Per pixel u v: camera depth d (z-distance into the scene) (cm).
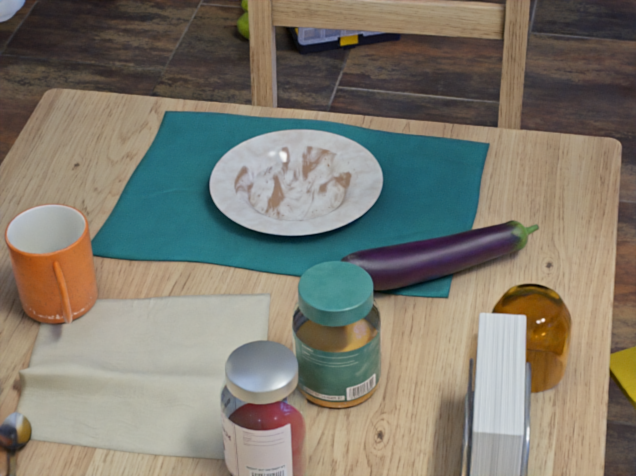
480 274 149.3
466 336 142.1
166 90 312.2
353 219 153.4
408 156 165.2
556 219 156.0
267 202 158.5
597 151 165.5
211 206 159.1
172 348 141.7
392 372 138.4
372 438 131.8
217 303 146.7
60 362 136.5
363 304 128.4
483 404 120.0
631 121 298.5
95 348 141.9
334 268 131.8
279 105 306.5
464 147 166.3
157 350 141.6
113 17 336.9
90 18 336.9
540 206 157.9
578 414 133.5
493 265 150.3
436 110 303.5
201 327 144.0
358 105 305.7
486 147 166.2
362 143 167.4
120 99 176.5
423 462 129.4
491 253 147.7
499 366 123.5
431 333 142.5
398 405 135.0
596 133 295.5
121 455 131.0
